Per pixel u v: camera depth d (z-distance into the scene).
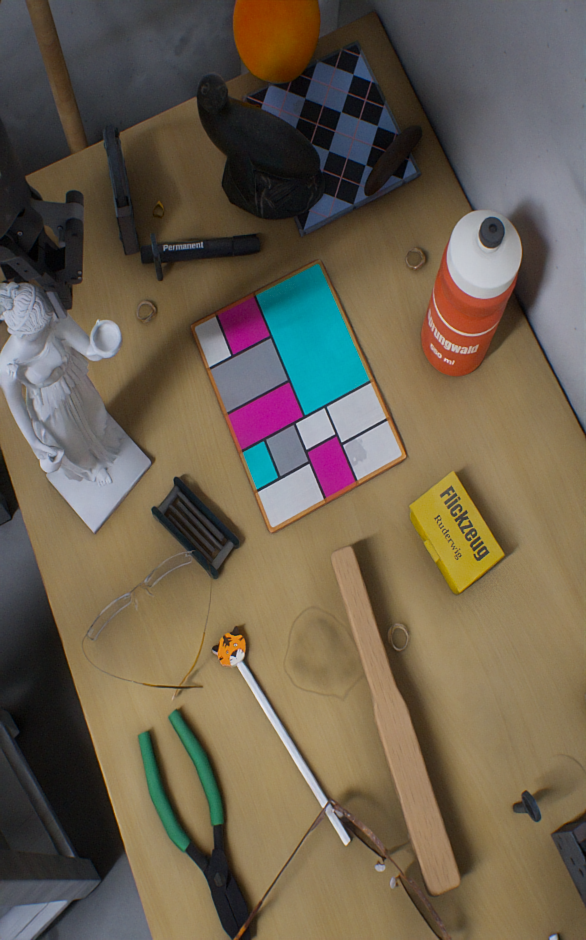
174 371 0.983
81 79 1.631
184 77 1.748
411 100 1.084
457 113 1.014
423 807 0.826
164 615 0.909
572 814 0.862
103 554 0.926
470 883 0.844
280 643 0.903
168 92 1.758
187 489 0.930
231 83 1.088
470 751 0.876
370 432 0.963
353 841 0.852
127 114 1.750
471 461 0.959
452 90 1.008
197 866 0.845
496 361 0.991
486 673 0.897
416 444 0.963
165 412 0.970
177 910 0.834
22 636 1.788
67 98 1.351
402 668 0.897
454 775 0.870
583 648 0.905
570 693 0.893
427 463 0.957
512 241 0.847
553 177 0.874
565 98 0.816
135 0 1.557
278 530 0.932
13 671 1.769
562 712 0.888
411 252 1.027
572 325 0.929
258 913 0.834
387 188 1.045
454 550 0.904
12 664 1.773
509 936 0.832
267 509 0.938
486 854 0.851
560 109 0.829
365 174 1.050
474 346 0.926
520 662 0.901
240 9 1.018
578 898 0.842
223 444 0.961
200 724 0.880
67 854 1.548
